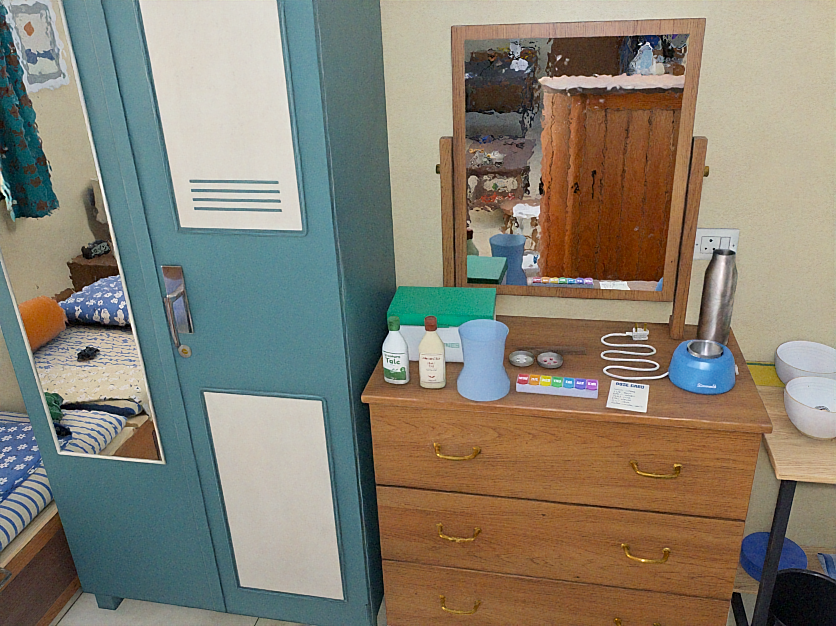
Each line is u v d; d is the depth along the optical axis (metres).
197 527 1.945
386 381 1.742
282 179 1.478
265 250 1.557
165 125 1.480
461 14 1.750
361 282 1.725
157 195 1.554
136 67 1.443
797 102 1.683
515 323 2.003
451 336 1.782
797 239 1.811
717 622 1.777
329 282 1.558
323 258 1.537
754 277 1.872
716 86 1.703
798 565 1.997
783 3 1.606
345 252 1.588
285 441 1.763
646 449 1.614
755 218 1.810
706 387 1.621
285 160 1.460
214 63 1.406
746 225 1.821
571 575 1.808
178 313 1.664
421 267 2.050
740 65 1.674
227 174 1.498
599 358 1.803
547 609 1.871
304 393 1.694
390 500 1.825
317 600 1.976
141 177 1.544
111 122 1.499
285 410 1.724
